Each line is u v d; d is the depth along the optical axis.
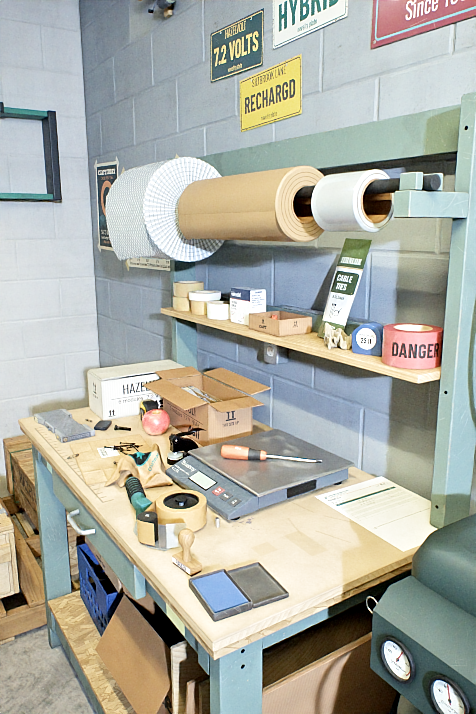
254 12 1.726
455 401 1.158
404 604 0.881
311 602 1.005
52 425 1.824
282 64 1.643
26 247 2.947
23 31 2.761
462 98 1.057
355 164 1.395
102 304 3.121
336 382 1.622
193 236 1.594
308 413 1.744
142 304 2.676
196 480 1.392
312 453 1.490
